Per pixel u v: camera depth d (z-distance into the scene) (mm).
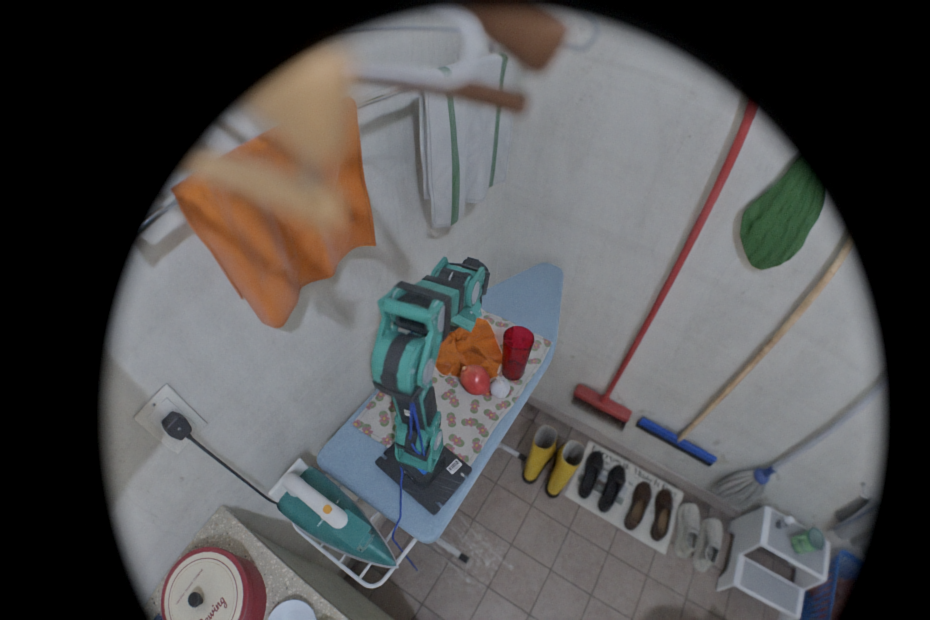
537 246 1220
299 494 595
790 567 1527
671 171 833
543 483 1684
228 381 573
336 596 829
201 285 456
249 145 343
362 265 741
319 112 64
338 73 58
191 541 623
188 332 469
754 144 678
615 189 944
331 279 682
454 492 740
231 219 362
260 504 783
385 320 470
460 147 661
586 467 1727
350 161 475
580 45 716
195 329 478
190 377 503
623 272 1116
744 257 878
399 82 168
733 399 1214
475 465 779
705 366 1189
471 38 105
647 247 1015
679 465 1628
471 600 1401
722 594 1458
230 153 330
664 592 1457
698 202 850
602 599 1432
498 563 1483
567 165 965
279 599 592
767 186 727
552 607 1406
